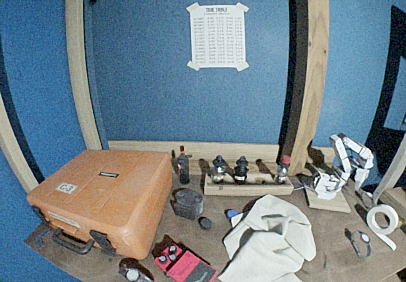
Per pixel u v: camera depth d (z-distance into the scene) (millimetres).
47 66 375
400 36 264
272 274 233
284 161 445
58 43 390
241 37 470
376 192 402
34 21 250
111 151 502
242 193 479
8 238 223
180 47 515
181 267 233
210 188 480
